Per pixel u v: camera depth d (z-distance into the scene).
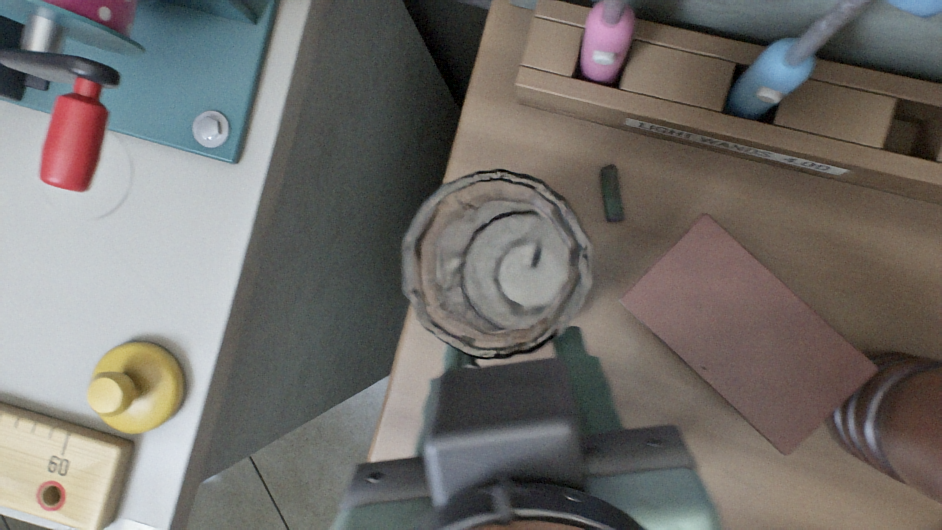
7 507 0.429
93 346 0.439
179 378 0.426
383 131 0.685
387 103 0.674
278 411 0.610
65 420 0.441
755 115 0.412
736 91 0.405
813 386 0.389
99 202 0.439
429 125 0.867
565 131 0.468
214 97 0.423
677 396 0.461
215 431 0.494
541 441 0.151
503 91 0.472
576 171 0.467
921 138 0.429
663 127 0.430
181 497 0.440
